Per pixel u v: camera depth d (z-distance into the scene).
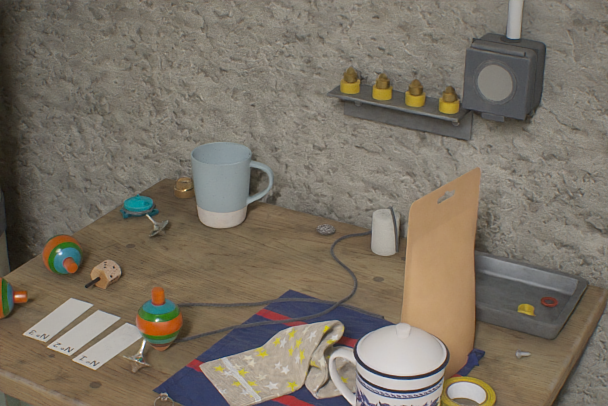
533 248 1.314
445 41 1.265
